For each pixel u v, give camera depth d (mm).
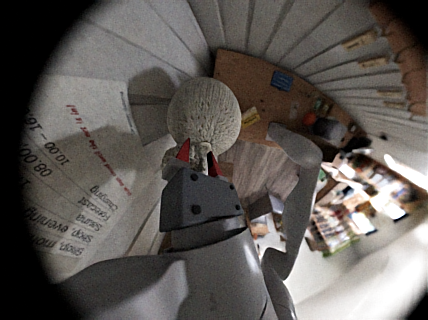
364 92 180
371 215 1865
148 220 169
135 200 134
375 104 187
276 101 399
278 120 463
